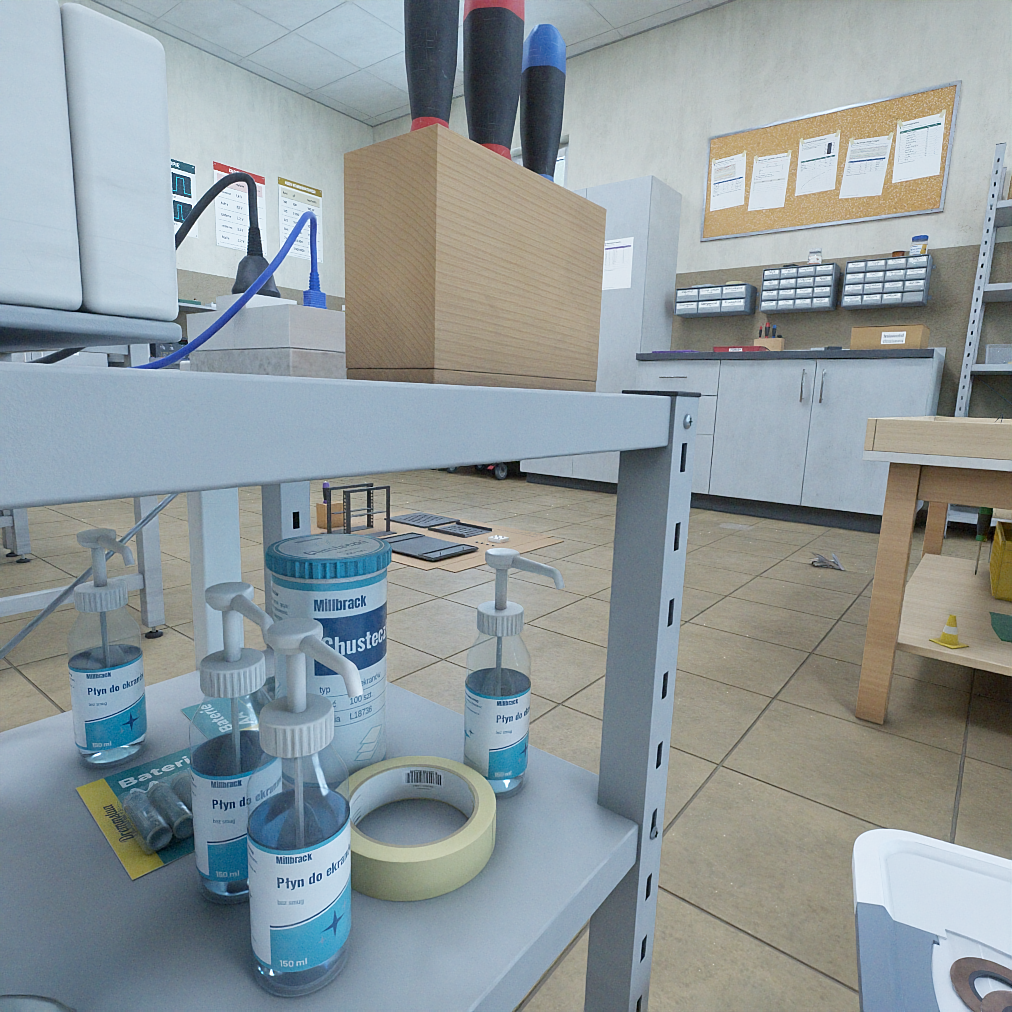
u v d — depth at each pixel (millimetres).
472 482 4567
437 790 436
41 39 165
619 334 4018
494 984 303
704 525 3250
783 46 3662
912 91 3304
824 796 1019
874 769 1100
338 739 434
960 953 430
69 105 174
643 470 389
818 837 921
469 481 4615
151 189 190
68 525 2763
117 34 178
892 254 3378
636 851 423
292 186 5237
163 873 364
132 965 306
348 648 426
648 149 4222
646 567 395
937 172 3281
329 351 447
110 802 422
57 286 175
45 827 398
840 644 1676
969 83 3172
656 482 385
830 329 3678
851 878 843
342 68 4750
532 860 384
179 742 498
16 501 129
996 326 3214
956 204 3258
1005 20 3063
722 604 1978
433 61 295
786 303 3665
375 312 309
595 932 453
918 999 393
